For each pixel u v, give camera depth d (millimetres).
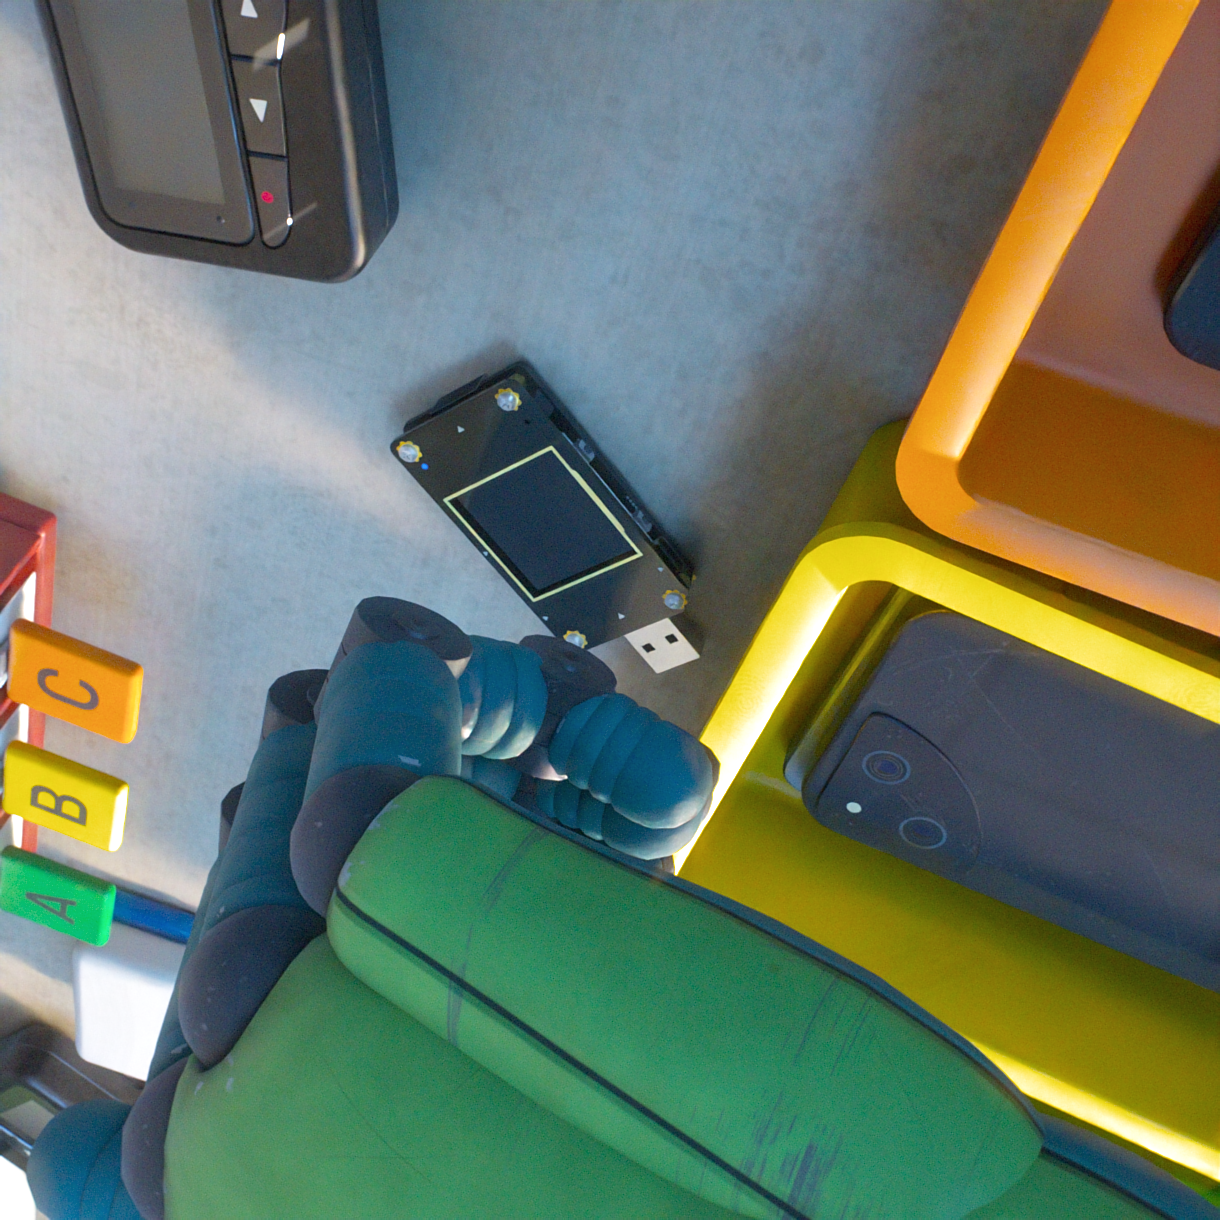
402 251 330
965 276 302
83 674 391
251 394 365
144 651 430
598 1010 143
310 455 372
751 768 394
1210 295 280
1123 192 281
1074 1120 396
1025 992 381
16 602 395
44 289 361
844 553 291
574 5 289
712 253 312
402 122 312
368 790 156
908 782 355
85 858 498
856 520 303
